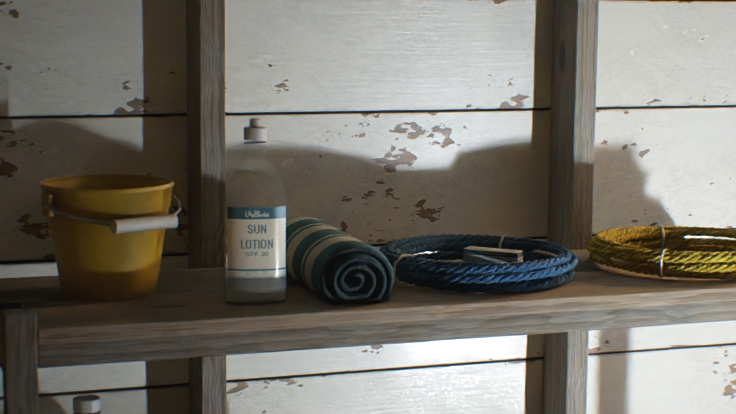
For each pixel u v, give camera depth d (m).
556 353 2.534
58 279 2.168
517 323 2.064
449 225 2.493
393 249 2.287
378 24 2.404
